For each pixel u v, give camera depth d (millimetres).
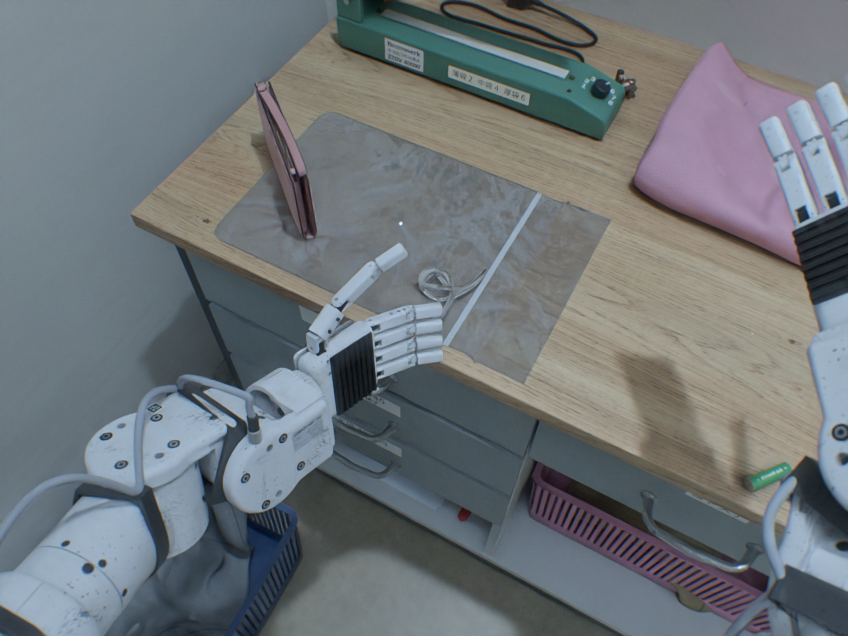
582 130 999
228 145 989
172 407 584
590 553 1391
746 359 811
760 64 1103
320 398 632
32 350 1114
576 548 1396
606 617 1326
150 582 1309
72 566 472
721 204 876
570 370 799
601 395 782
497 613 1450
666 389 788
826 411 376
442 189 949
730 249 900
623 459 764
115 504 517
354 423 1152
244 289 967
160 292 1348
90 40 970
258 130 1006
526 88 992
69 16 925
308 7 1392
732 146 964
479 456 1002
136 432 524
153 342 1395
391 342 744
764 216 882
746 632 1316
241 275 890
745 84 1057
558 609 1456
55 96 957
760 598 383
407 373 914
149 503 517
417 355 773
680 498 808
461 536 1405
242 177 956
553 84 985
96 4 954
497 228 912
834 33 1018
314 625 1432
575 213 929
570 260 886
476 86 1033
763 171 954
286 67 1084
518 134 1010
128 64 1047
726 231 903
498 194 945
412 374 909
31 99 926
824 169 470
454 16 1153
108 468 521
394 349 751
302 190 874
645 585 1359
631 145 1002
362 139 999
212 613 1431
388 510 1564
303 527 1541
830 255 442
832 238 445
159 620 1336
